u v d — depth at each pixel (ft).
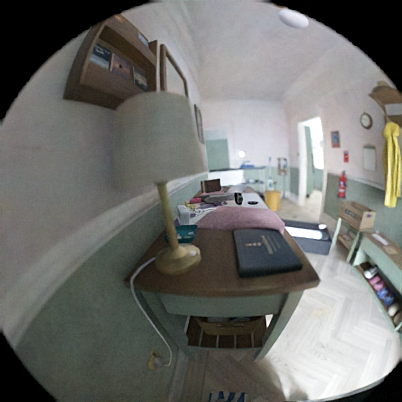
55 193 0.499
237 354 2.234
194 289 0.988
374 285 2.301
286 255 1.105
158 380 1.102
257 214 2.133
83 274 0.692
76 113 0.483
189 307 1.275
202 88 7.255
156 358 1.214
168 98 0.610
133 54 0.597
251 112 9.774
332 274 3.662
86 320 0.600
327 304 2.756
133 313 1.142
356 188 4.009
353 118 2.739
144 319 1.293
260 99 8.872
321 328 2.211
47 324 0.291
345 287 2.986
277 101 8.716
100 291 0.815
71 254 0.567
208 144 19.304
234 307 1.205
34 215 0.359
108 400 0.307
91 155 0.751
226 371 1.885
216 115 10.272
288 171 11.582
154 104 0.588
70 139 0.523
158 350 1.377
